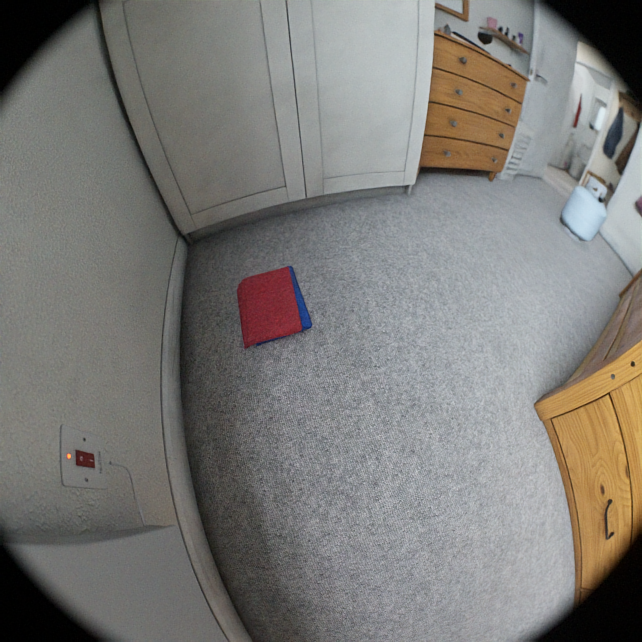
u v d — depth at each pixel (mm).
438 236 801
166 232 687
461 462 399
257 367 564
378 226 839
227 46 309
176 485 350
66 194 214
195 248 848
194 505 367
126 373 355
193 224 769
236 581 272
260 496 398
